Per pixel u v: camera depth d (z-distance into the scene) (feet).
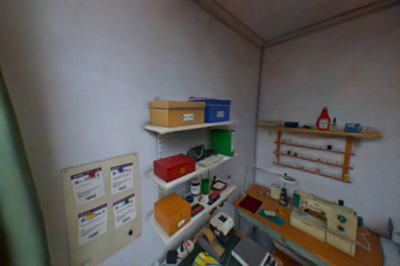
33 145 1.828
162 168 2.431
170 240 2.467
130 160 2.600
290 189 5.678
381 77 3.933
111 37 2.246
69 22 1.934
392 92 3.846
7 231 1.302
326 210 3.878
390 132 3.933
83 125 2.114
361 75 4.148
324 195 4.991
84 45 2.045
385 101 3.929
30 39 1.738
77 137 2.085
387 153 4.005
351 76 4.270
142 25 2.540
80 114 2.080
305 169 5.212
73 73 1.993
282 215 4.662
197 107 2.559
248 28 4.613
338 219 3.701
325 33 4.554
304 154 5.217
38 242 1.429
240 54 4.804
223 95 4.397
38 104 1.818
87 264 2.315
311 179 5.174
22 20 1.694
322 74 4.671
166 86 2.971
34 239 1.404
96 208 2.332
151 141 2.862
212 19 3.715
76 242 2.222
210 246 3.436
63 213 2.092
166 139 3.104
